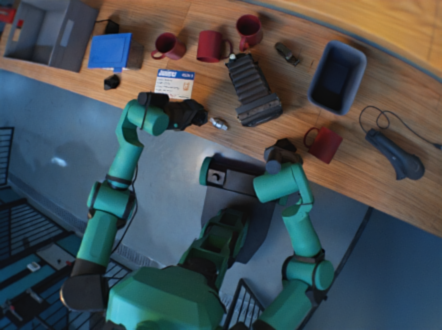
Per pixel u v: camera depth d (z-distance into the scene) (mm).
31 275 1562
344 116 815
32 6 933
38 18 1005
